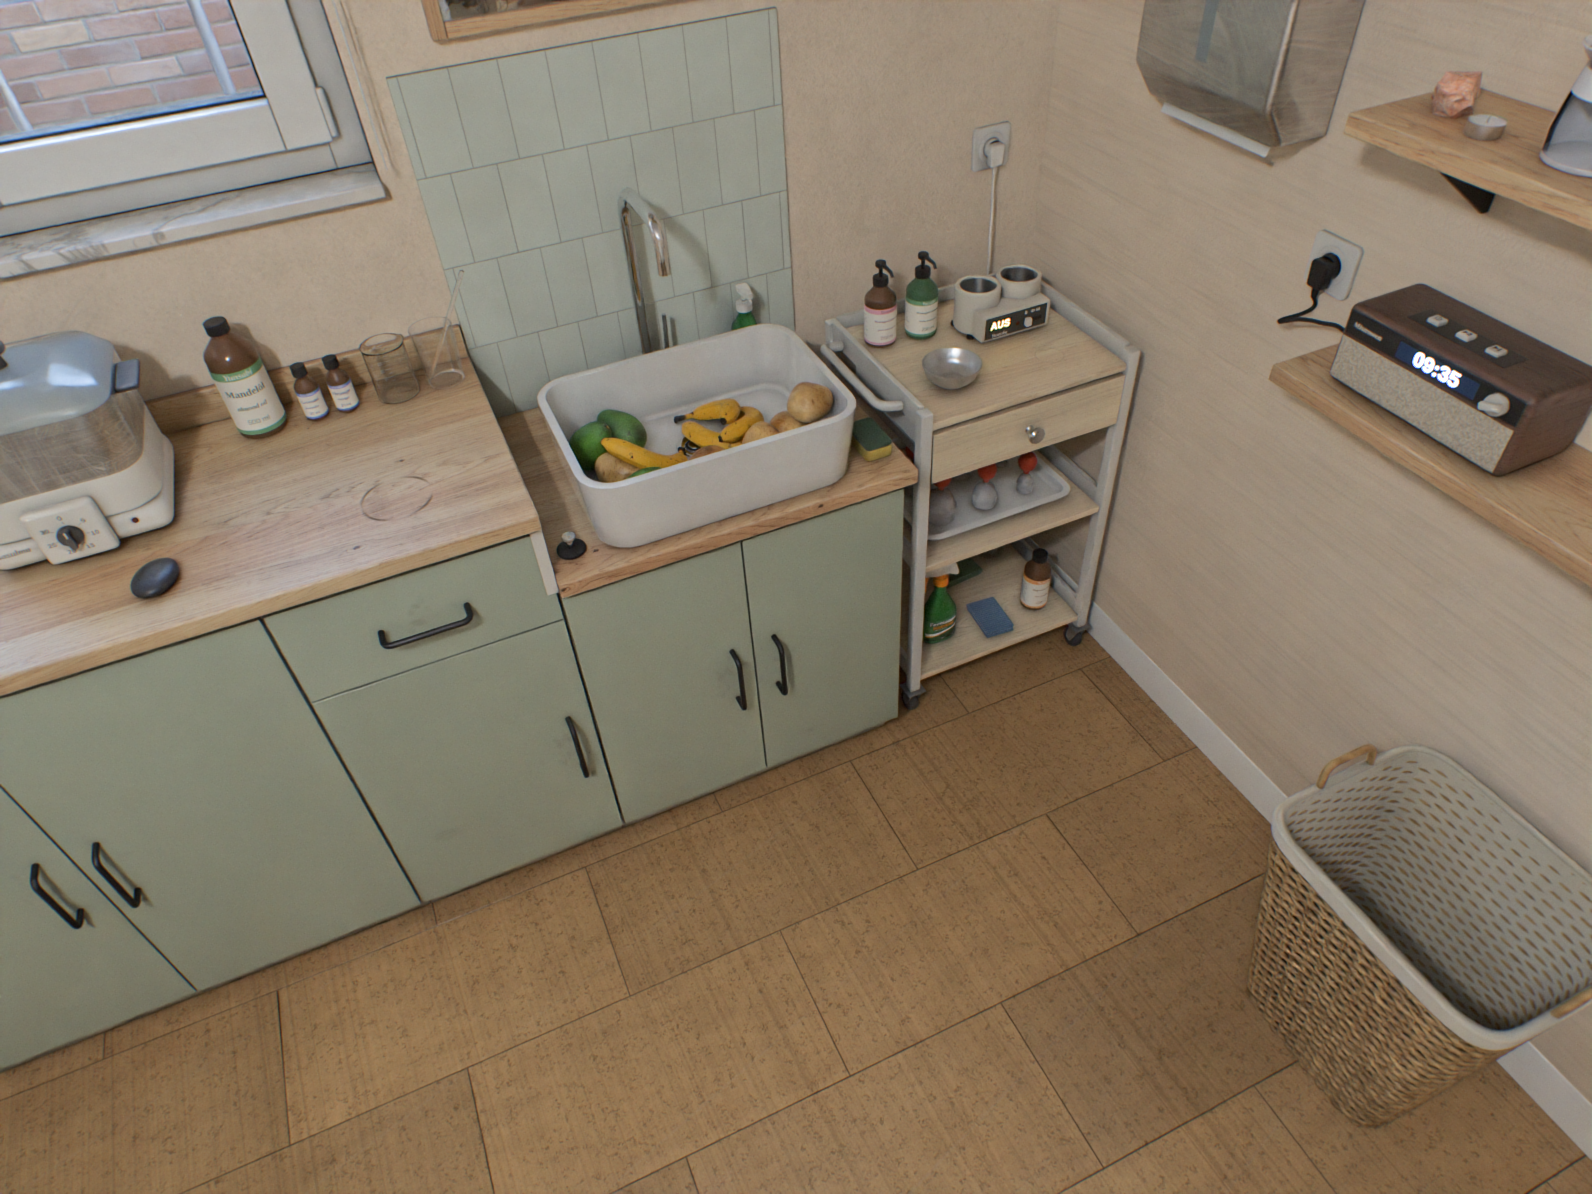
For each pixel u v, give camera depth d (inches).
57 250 58.04
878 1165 65.60
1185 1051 69.70
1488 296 52.61
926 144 77.39
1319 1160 64.45
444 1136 68.29
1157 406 79.13
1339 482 65.25
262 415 64.99
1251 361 68.83
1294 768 77.89
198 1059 72.96
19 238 59.58
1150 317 76.63
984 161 79.91
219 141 60.69
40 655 52.50
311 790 65.62
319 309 66.73
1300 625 72.48
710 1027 72.65
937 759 88.53
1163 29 59.96
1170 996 72.49
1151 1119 66.71
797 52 69.21
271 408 65.28
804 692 80.20
